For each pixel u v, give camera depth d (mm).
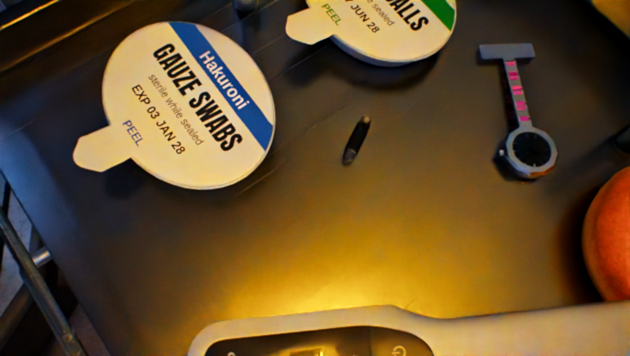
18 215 922
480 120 356
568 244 333
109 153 308
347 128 349
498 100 362
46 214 319
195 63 333
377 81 361
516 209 338
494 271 324
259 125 321
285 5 376
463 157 347
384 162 343
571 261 329
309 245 323
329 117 351
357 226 328
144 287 309
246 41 365
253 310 309
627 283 293
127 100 322
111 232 318
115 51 332
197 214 325
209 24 368
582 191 344
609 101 367
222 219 325
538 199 341
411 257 324
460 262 325
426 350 250
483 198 339
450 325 256
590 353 255
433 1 357
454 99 360
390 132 350
